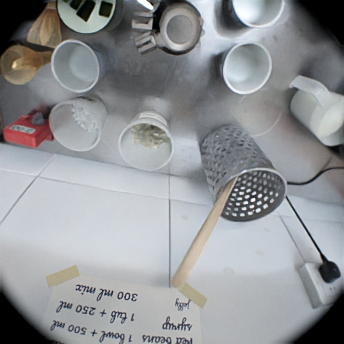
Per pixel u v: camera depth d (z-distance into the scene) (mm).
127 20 292
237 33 306
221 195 281
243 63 329
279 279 316
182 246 333
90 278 250
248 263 333
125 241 314
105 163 474
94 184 405
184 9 254
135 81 354
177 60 334
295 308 273
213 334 227
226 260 329
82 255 276
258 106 386
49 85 350
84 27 230
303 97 338
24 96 359
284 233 417
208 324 237
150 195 420
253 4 271
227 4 267
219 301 267
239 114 397
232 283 295
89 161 465
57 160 438
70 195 364
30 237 273
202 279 291
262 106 386
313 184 522
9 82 338
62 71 300
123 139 354
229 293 280
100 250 290
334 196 557
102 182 416
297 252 377
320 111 288
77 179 405
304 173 496
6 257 235
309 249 391
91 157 454
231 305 265
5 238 257
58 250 271
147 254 305
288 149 450
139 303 240
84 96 340
